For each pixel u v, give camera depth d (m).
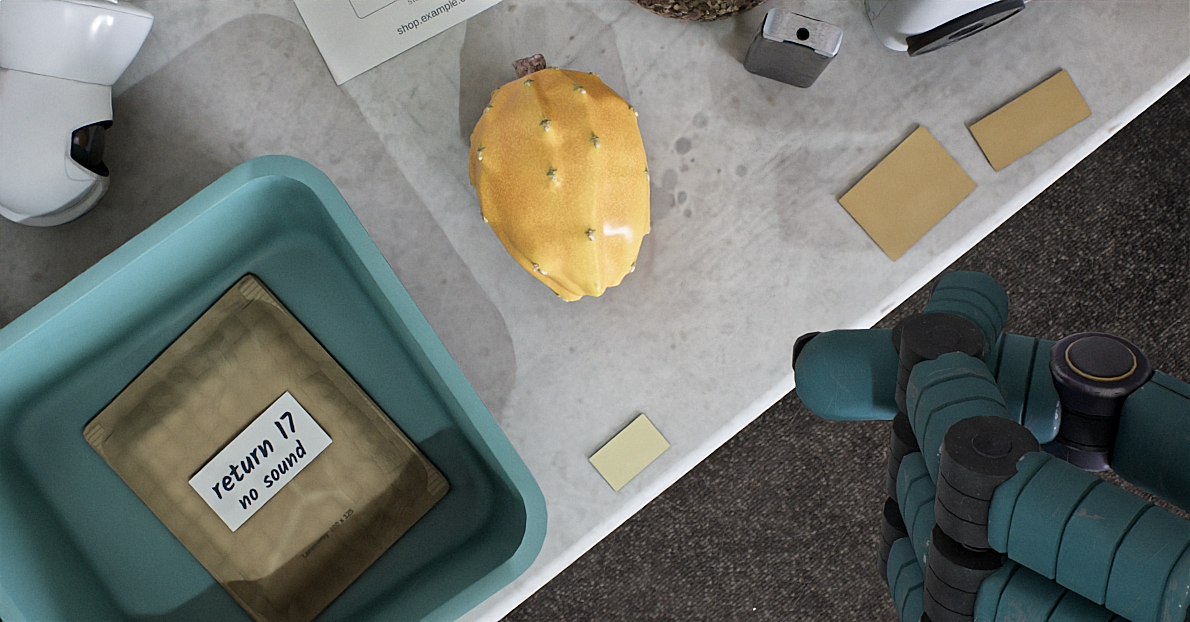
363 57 0.842
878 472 1.577
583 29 0.841
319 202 0.765
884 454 1.577
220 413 0.828
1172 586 0.534
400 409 0.839
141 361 0.841
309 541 0.826
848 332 0.680
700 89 0.840
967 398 0.592
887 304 0.840
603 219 0.777
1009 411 0.661
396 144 0.842
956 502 0.575
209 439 0.827
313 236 0.836
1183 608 0.535
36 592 0.780
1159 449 0.636
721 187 0.840
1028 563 0.568
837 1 0.839
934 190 0.837
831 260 0.839
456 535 0.838
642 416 0.839
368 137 0.842
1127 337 1.574
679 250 0.840
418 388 0.838
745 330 0.840
